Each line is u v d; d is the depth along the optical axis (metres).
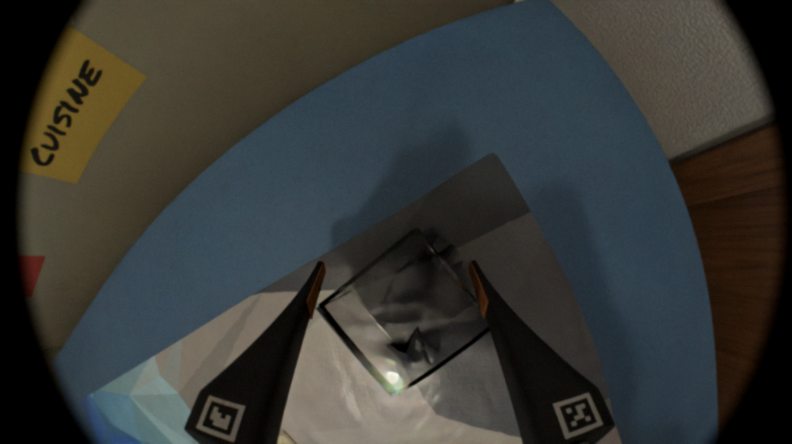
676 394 0.198
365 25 0.361
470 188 0.250
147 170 0.322
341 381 0.241
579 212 0.241
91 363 0.273
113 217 0.324
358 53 0.415
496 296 0.157
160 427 0.247
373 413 0.235
